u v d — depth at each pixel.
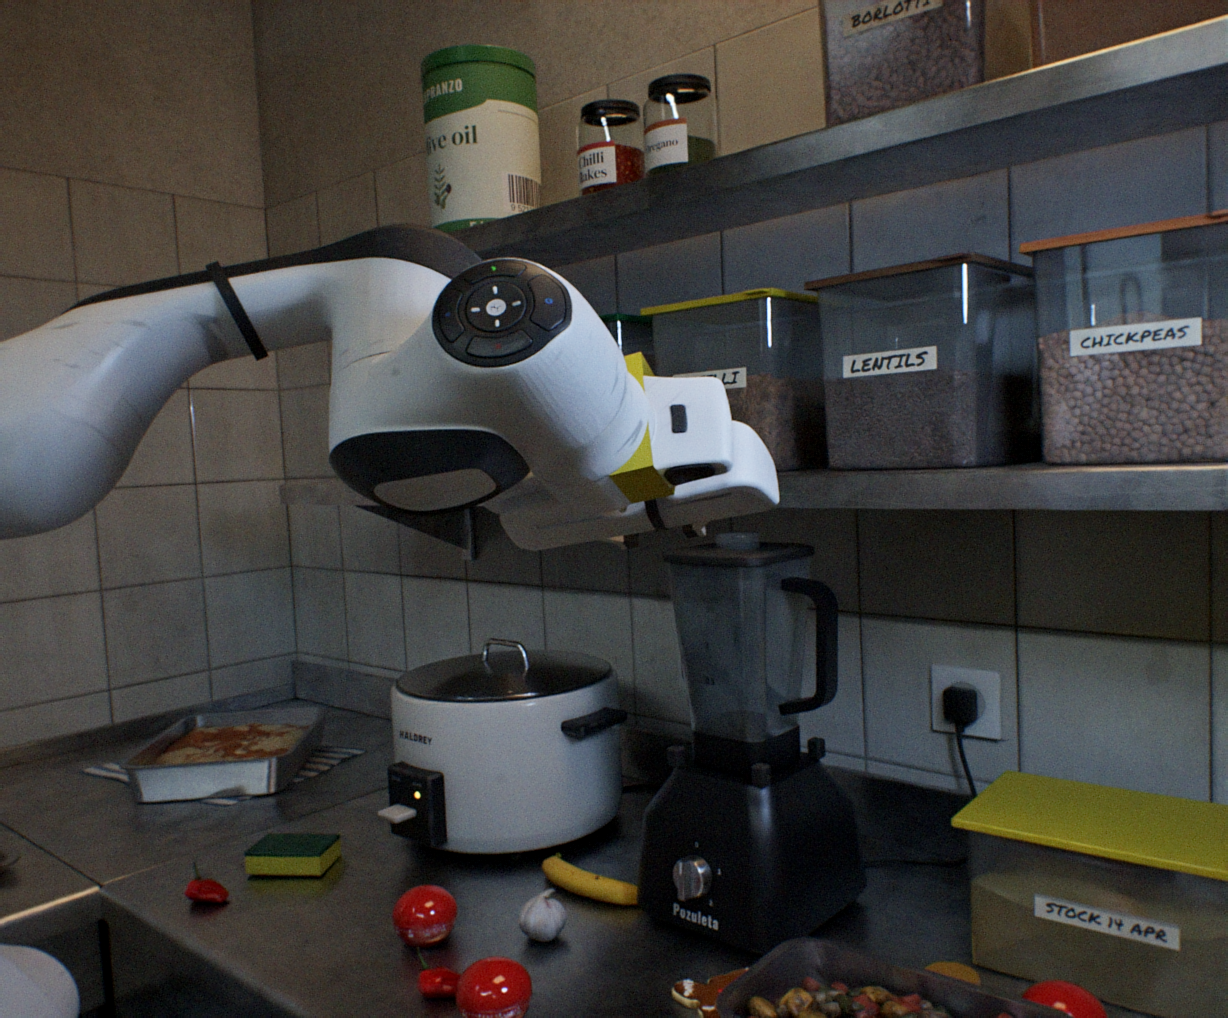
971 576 1.213
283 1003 0.984
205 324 0.601
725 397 0.633
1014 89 0.845
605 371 0.538
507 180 1.406
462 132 1.394
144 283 0.598
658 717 1.561
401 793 1.293
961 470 0.914
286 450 2.213
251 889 1.240
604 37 1.522
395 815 1.254
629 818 1.415
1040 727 1.175
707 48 1.402
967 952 1.014
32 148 1.840
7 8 1.809
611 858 1.281
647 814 1.103
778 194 1.207
